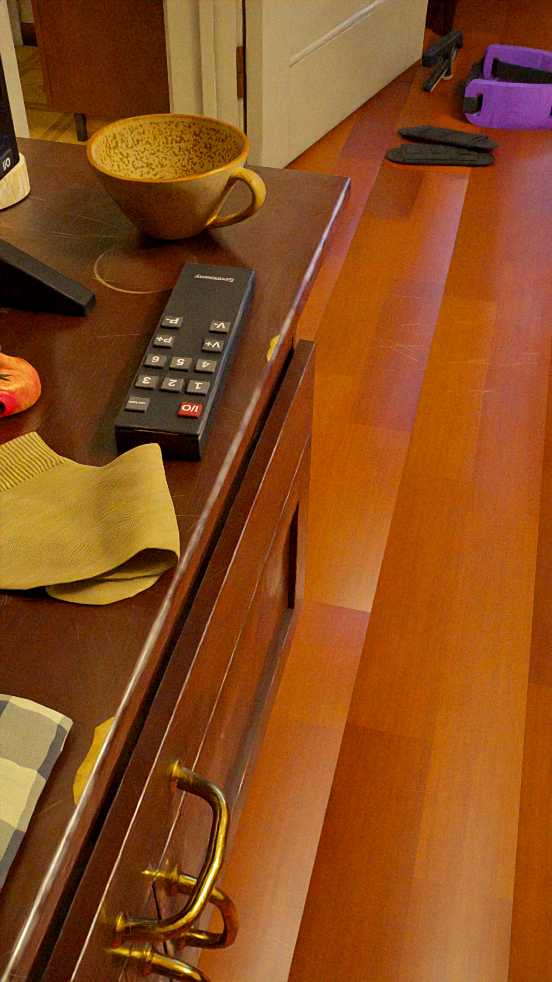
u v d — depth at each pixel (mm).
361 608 1218
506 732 1088
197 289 580
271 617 920
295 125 2099
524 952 913
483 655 1166
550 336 1665
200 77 1938
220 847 546
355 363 1602
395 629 1194
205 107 1967
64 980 452
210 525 476
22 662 402
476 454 1437
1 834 336
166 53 1930
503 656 1165
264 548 763
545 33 2801
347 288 1773
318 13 2041
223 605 643
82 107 2164
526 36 2781
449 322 1694
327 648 1172
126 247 654
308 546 1296
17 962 316
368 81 2365
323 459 1425
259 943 916
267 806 1019
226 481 493
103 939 492
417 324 1689
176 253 649
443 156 2153
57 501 468
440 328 1680
